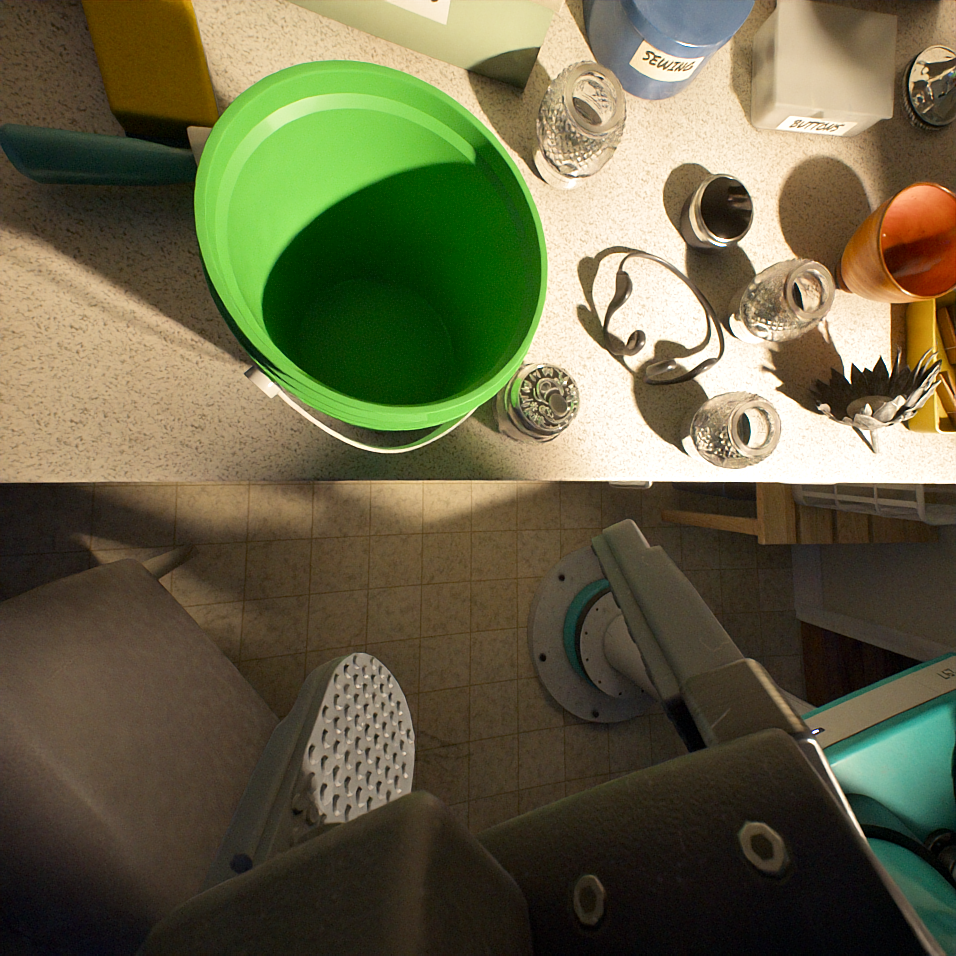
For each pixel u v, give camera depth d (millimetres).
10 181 363
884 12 601
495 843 58
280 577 1232
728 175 509
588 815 55
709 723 61
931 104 601
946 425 613
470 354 381
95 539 1134
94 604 706
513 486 1422
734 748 53
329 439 412
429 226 335
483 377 262
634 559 91
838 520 1240
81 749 548
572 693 1403
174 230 387
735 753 52
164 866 550
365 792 107
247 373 232
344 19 425
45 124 370
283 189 272
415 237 354
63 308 367
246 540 1214
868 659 1772
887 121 602
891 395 549
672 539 1575
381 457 424
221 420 390
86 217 373
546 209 479
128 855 531
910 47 611
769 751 51
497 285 313
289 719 107
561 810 57
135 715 635
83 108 376
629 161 507
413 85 240
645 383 506
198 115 370
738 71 546
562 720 1441
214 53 401
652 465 506
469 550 1376
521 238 270
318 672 117
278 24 415
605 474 489
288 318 365
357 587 1284
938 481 613
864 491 1260
